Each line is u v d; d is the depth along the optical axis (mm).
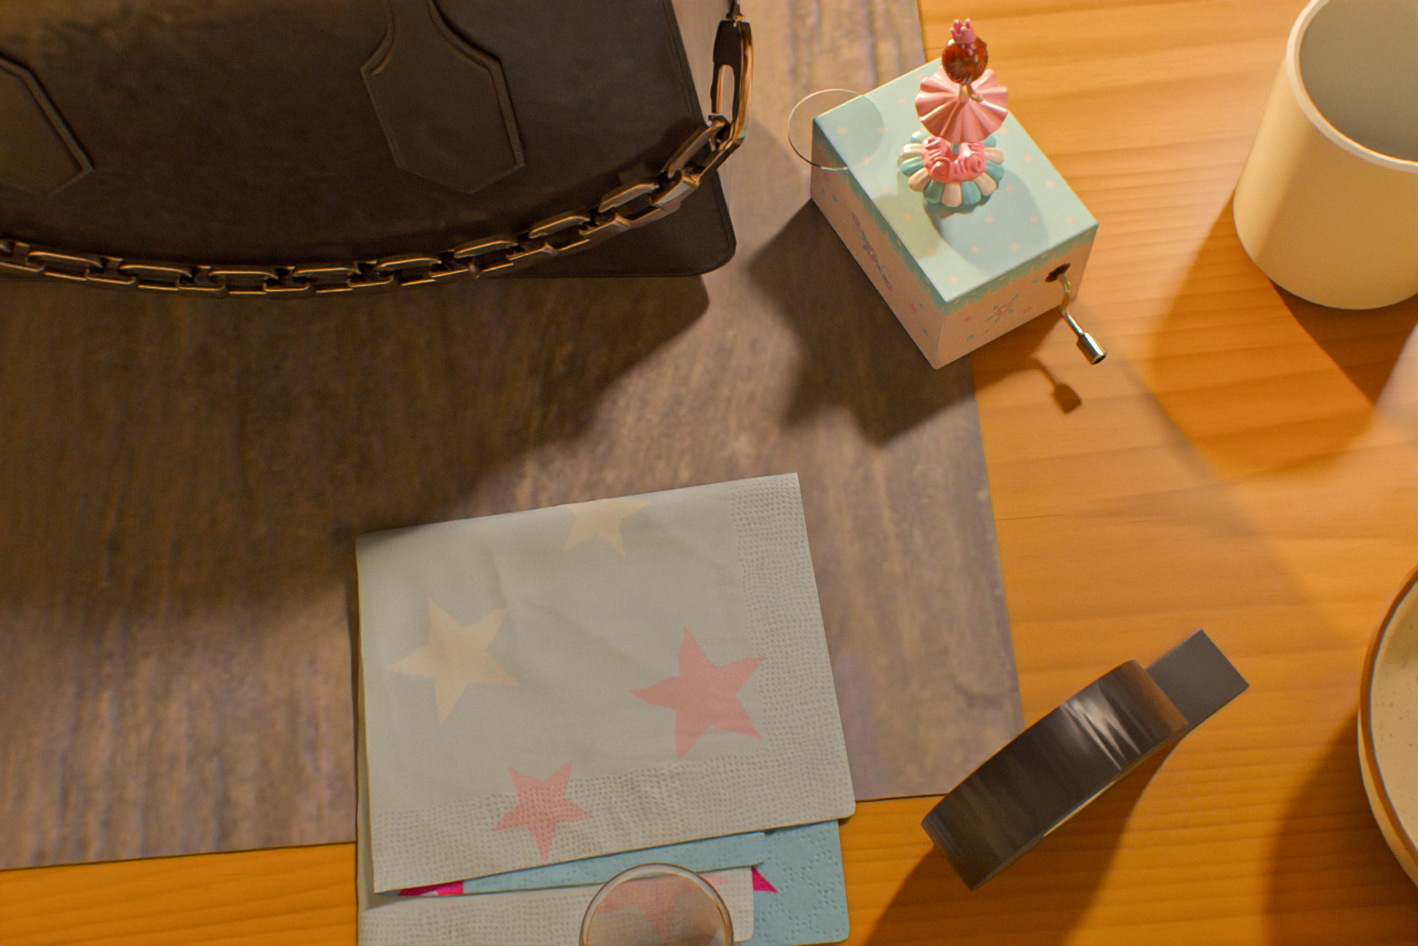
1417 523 617
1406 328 650
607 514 625
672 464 643
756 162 697
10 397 672
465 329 673
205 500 648
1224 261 667
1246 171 648
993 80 598
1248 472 629
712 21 629
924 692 601
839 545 625
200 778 603
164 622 628
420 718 602
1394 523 618
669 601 616
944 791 586
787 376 656
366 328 675
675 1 552
